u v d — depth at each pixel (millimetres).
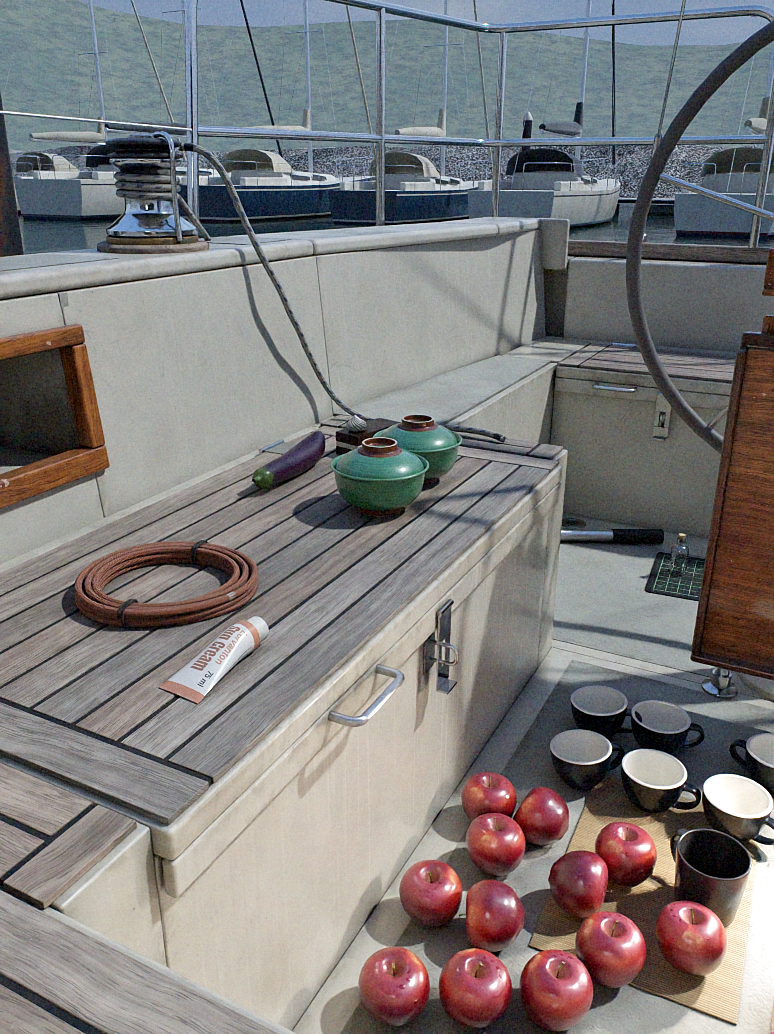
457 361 2215
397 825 1135
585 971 951
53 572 1068
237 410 1513
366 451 1226
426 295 2054
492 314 2351
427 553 1126
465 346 2242
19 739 753
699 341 2465
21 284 1104
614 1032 951
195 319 1399
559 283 2686
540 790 1210
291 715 802
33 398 1245
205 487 1359
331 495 1328
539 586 1567
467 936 1038
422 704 1140
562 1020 919
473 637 1281
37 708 797
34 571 1070
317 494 1333
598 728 1412
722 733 1462
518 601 1461
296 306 1647
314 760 890
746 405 1340
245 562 1050
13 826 654
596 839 1152
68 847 633
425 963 1033
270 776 778
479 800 1215
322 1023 961
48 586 1032
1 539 1107
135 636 921
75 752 737
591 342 2563
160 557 1084
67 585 1034
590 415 2292
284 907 887
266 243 1593
